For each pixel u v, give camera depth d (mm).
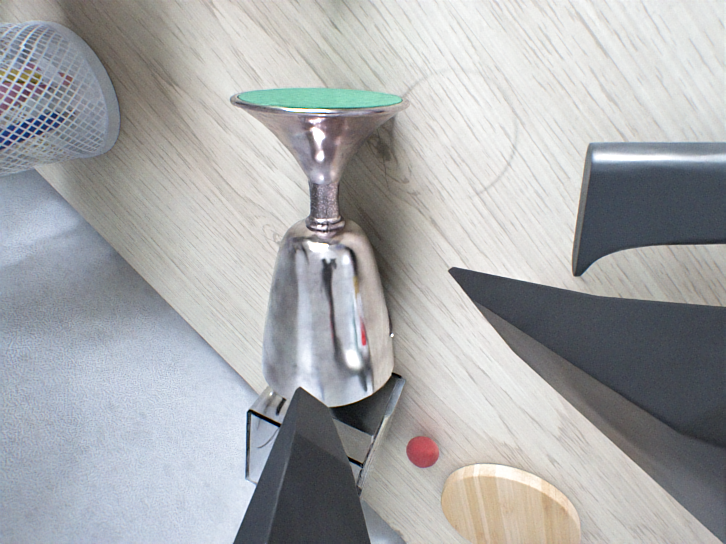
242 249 284
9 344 284
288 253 193
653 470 58
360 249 196
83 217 364
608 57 162
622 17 155
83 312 326
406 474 339
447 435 298
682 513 255
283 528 65
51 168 317
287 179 243
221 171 258
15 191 336
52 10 247
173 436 326
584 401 60
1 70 220
